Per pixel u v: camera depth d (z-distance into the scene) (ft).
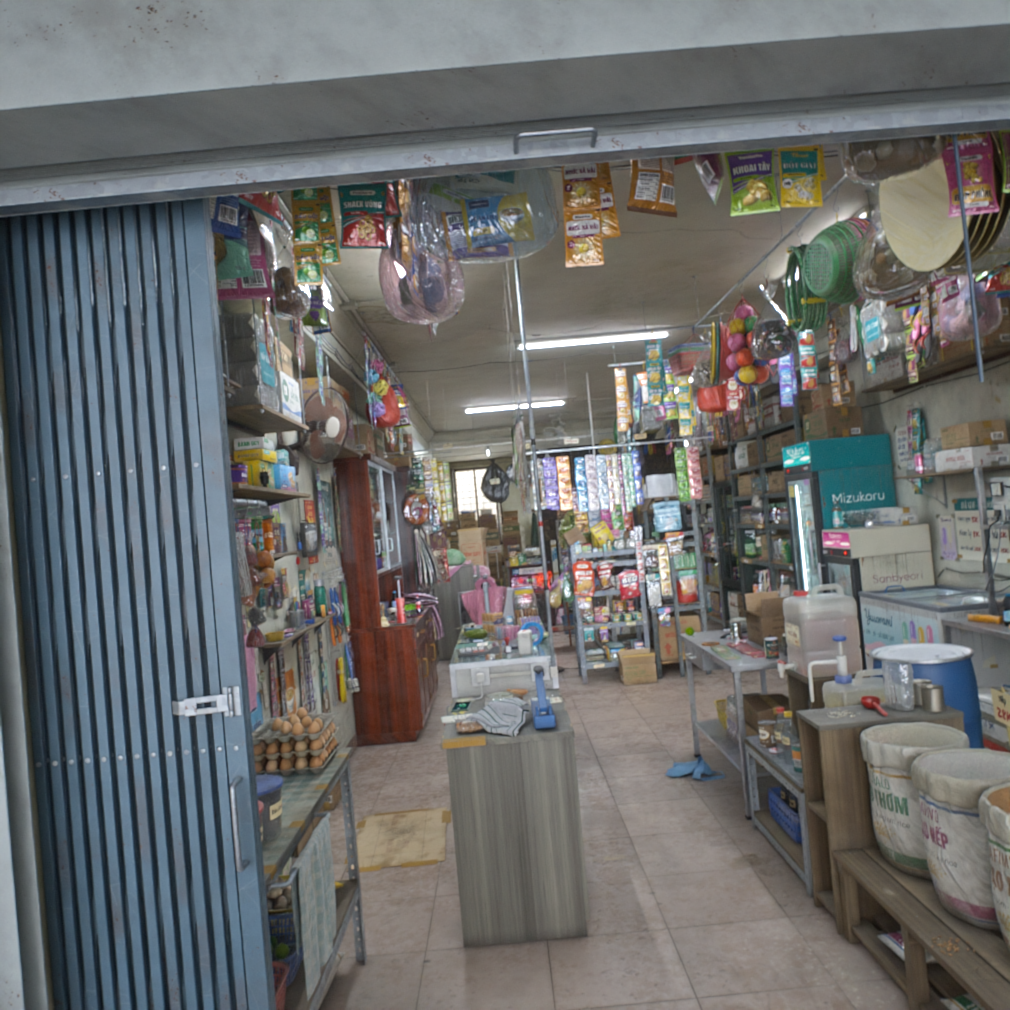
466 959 9.742
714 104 4.732
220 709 5.181
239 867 5.055
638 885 11.274
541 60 4.117
